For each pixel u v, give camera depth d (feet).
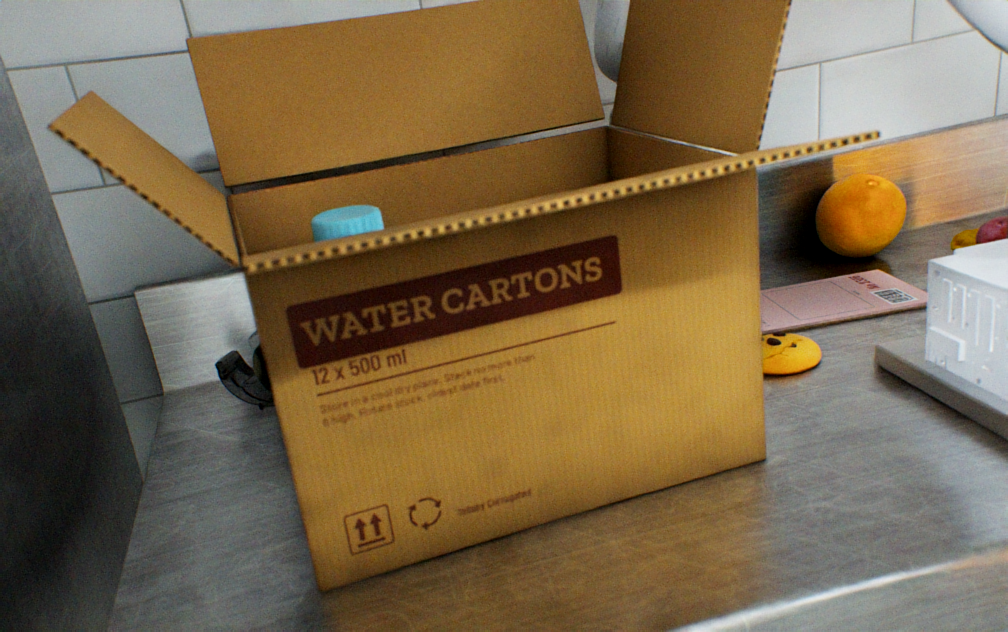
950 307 2.138
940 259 2.168
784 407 2.238
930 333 2.204
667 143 2.102
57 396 2.261
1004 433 1.986
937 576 1.651
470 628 1.628
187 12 2.625
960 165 3.336
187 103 2.694
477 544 1.861
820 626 1.621
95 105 1.882
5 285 2.077
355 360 1.660
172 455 2.439
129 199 2.734
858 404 2.209
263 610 1.763
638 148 2.251
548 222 1.696
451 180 2.329
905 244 3.236
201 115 2.712
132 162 1.634
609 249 1.751
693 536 1.795
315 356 1.635
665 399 1.894
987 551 1.675
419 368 1.704
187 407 2.725
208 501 2.182
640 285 1.796
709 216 1.796
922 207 3.352
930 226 3.373
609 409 1.860
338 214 1.834
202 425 2.591
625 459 1.908
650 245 1.776
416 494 1.781
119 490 2.651
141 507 2.203
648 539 1.803
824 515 1.811
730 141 1.881
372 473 1.739
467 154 2.322
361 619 1.694
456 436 1.770
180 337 2.815
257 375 2.599
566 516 1.907
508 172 2.369
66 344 2.438
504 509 1.854
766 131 3.191
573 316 1.771
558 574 1.736
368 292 1.629
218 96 2.193
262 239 2.230
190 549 2.000
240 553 1.956
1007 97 3.388
